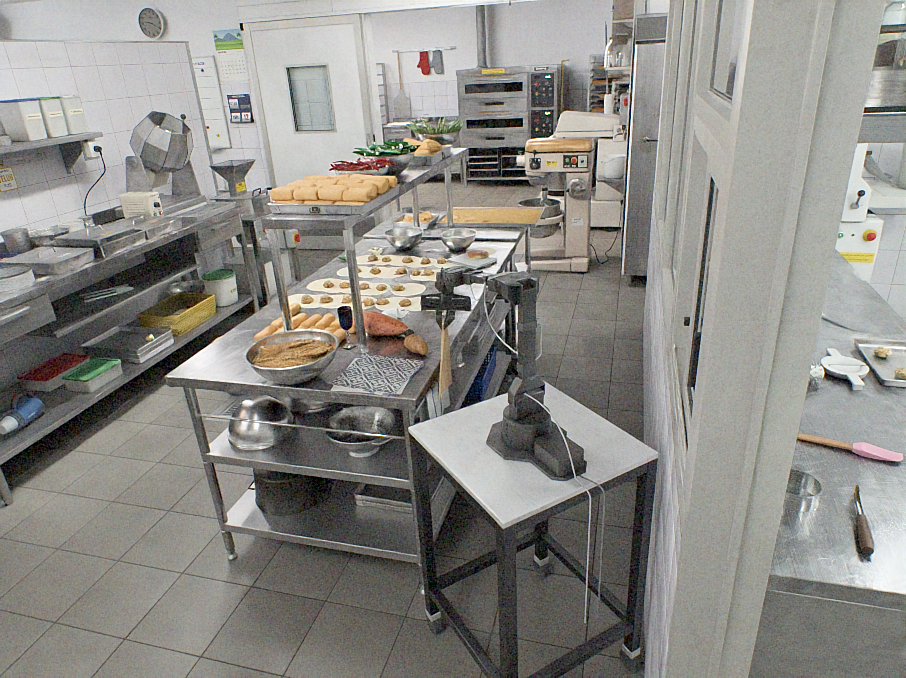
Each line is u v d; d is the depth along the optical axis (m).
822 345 1.992
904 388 1.725
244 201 4.576
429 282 2.768
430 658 1.963
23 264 2.924
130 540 2.541
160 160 3.884
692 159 1.403
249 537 2.518
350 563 2.356
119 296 3.454
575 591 2.174
